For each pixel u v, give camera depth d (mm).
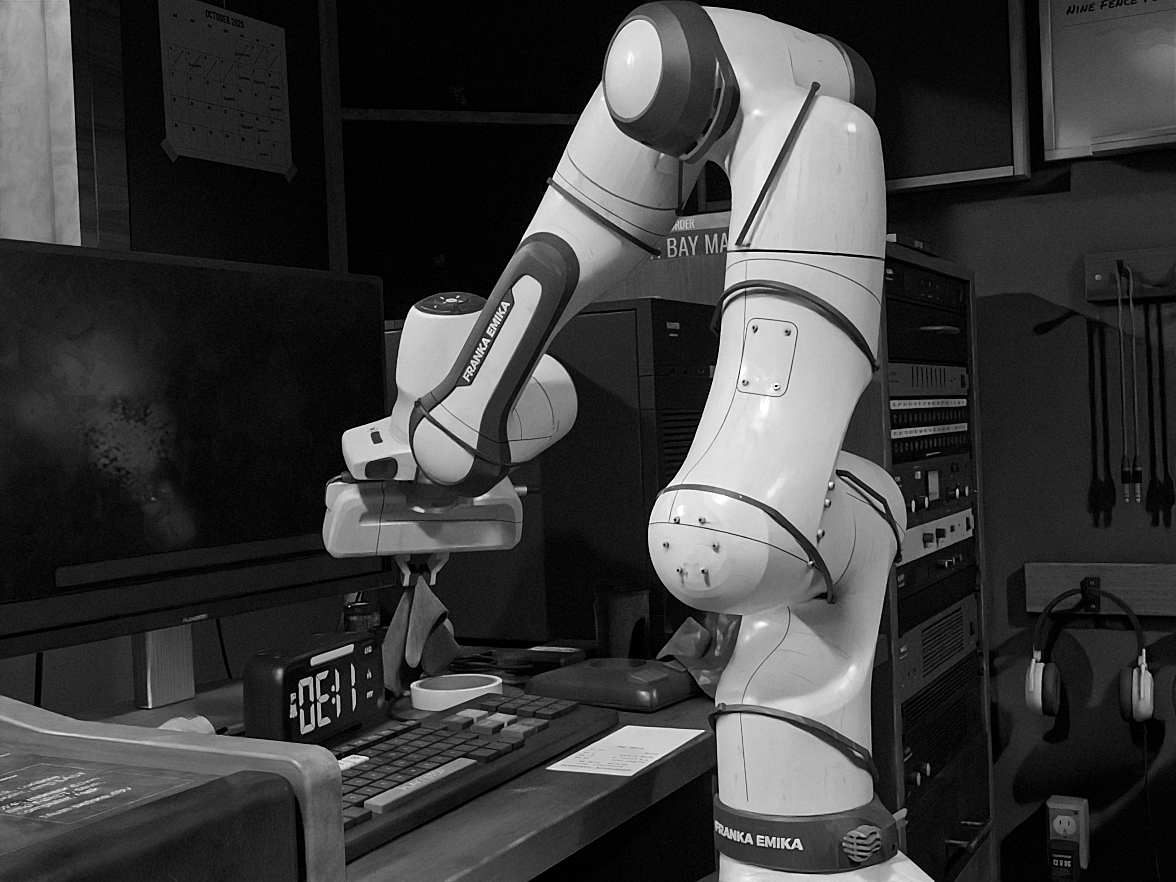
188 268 1379
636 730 1245
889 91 2288
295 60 2294
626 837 1384
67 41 1876
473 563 1740
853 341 939
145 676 1373
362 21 2384
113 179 1930
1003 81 2203
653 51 954
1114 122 2169
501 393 1166
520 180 2468
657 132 972
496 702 1263
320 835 747
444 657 1478
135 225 1973
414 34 2411
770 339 935
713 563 887
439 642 1474
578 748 1188
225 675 2107
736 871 968
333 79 2356
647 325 1609
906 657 1829
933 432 1988
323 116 2351
